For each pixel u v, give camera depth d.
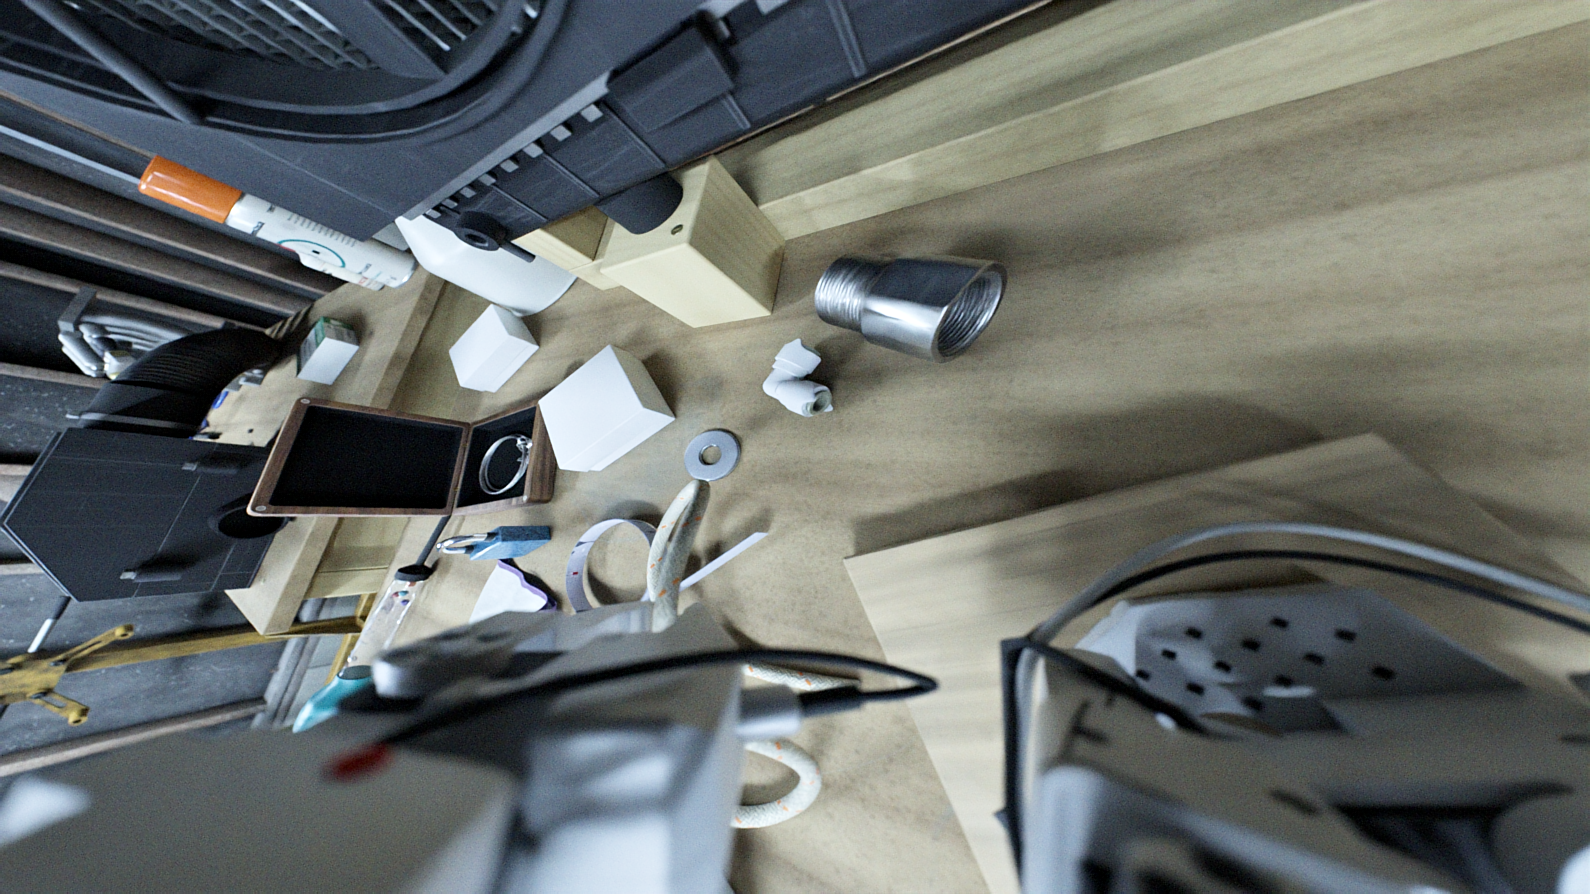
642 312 0.358
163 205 1.033
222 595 1.686
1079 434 0.172
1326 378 0.141
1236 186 0.172
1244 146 0.175
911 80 0.233
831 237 0.276
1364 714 0.093
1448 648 0.096
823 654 0.080
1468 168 0.140
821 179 0.244
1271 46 0.153
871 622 0.174
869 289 0.189
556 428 0.309
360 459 0.349
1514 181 0.134
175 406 0.490
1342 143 0.159
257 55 0.159
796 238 0.292
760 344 0.277
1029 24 0.205
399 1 0.136
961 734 0.146
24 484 0.370
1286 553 0.109
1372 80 0.161
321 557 0.439
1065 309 0.190
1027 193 0.217
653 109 0.146
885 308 0.180
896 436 0.210
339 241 0.489
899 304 0.175
